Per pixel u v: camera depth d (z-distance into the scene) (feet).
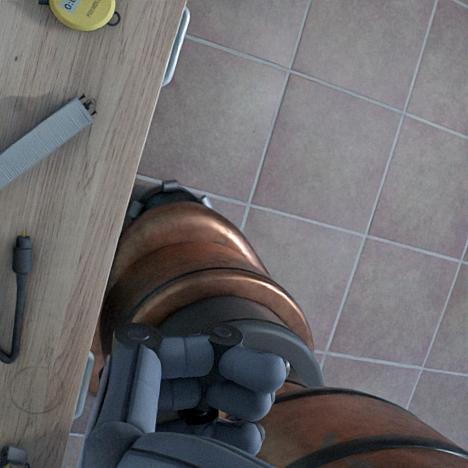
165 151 4.947
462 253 6.042
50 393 2.250
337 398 2.184
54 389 2.251
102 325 4.064
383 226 5.693
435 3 5.337
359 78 5.286
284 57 5.049
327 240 5.554
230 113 5.029
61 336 2.213
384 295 5.872
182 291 3.519
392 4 5.216
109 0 1.942
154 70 2.093
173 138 4.942
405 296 5.949
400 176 5.627
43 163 2.057
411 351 6.132
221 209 5.197
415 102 5.499
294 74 5.110
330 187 5.443
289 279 5.533
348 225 5.582
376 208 5.628
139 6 2.027
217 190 5.149
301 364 3.309
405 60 5.375
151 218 4.211
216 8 4.794
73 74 2.018
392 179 5.609
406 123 5.522
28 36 1.945
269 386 0.516
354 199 5.539
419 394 6.302
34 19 1.938
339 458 1.773
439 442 1.936
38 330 2.183
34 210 2.084
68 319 2.206
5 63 1.944
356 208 5.566
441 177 5.763
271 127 5.162
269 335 3.210
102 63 2.037
